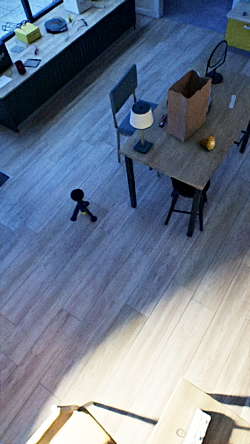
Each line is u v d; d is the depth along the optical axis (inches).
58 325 88.94
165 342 84.80
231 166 115.81
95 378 81.18
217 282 92.78
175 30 167.46
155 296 91.68
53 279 96.44
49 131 131.80
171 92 74.02
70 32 137.60
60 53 131.61
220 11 174.98
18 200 113.49
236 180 112.25
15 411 78.33
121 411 76.96
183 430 50.06
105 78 148.95
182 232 102.40
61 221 107.55
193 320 87.41
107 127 130.95
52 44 133.33
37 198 113.44
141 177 115.66
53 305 92.11
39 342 86.79
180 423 50.58
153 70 149.92
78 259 99.53
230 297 90.18
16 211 110.95
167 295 91.62
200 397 52.33
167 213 106.65
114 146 124.90
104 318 89.20
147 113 71.51
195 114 79.56
